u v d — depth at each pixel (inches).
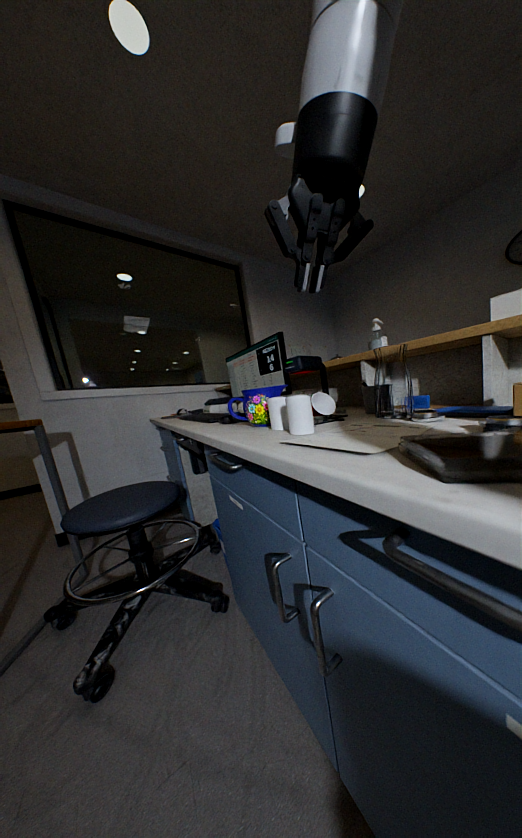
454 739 7.70
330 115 7.41
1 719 22.18
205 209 56.47
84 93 34.15
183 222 59.89
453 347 23.47
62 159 42.69
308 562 12.97
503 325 16.95
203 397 68.32
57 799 17.26
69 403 50.93
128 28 28.63
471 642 6.60
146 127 38.95
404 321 77.06
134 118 37.60
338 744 14.56
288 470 9.83
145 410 59.59
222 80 34.06
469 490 5.48
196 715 21.24
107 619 31.86
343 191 9.31
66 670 25.94
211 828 15.53
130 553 32.47
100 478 54.51
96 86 33.53
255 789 16.93
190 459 45.45
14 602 36.26
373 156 47.17
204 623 30.05
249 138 41.95
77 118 36.97
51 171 44.60
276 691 22.46
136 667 25.62
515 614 4.55
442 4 28.96
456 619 6.82
